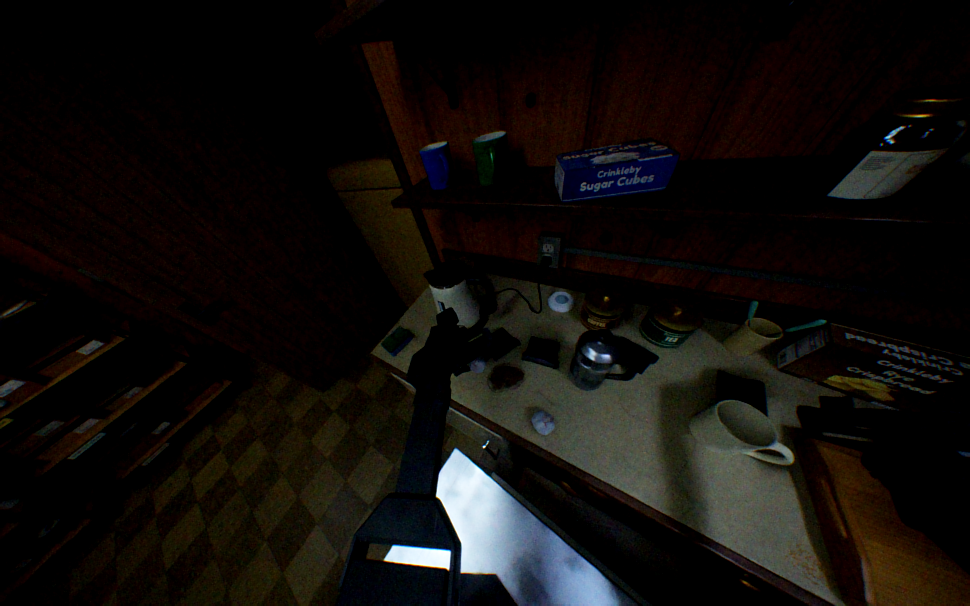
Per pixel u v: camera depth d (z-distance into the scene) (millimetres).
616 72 370
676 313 517
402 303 2282
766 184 303
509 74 442
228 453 1567
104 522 1412
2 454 1249
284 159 1137
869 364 364
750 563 315
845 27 250
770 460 355
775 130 329
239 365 2166
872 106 276
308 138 2177
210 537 1229
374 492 1219
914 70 247
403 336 744
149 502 1442
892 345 355
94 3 628
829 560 300
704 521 353
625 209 340
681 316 510
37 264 1213
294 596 997
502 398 567
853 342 371
